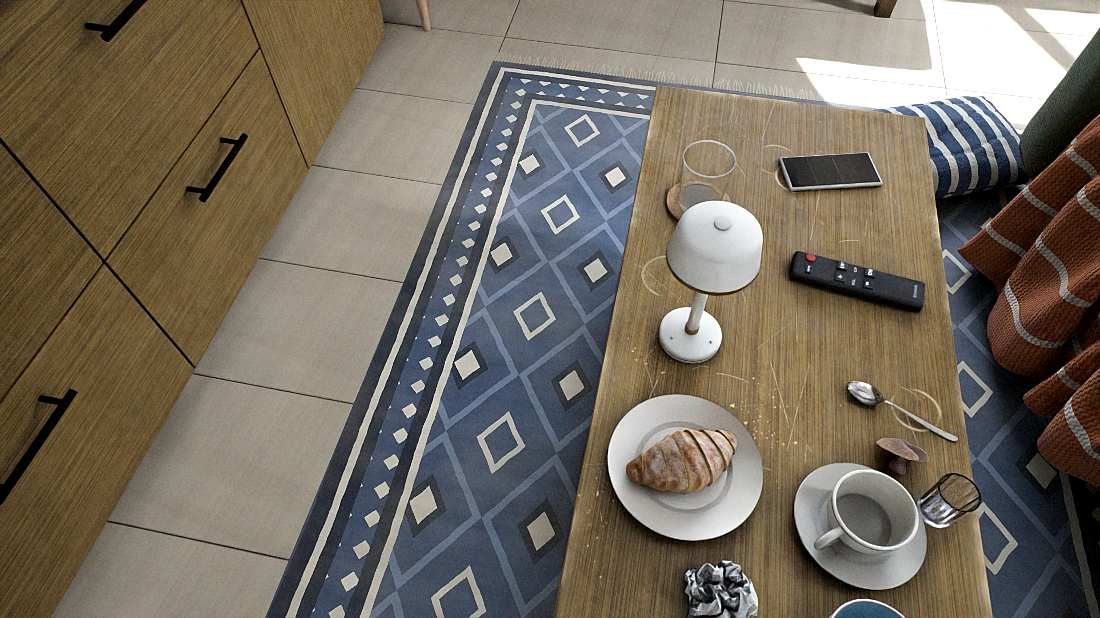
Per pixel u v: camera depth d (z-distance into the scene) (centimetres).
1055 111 143.6
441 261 160.8
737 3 217.8
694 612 74.9
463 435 136.3
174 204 122.4
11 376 96.4
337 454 134.6
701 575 77.7
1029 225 140.2
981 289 154.9
